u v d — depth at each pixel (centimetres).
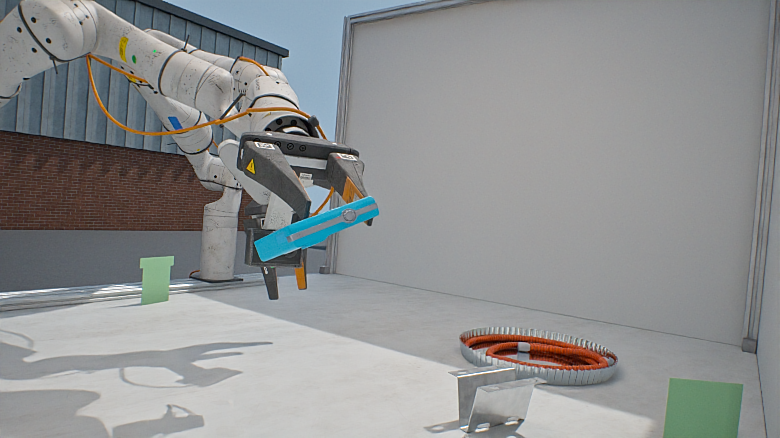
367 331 104.2
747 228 114.5
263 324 103.1
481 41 154.2
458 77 158.5
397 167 171.0
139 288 119.2
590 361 90.3
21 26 66.0
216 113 71.6
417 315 123.6
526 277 144.6
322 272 181.4
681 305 122.0
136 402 60.3
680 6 123.3
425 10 164.7
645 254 126.9
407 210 168.4
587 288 134.9
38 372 66.8
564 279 138.4
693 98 121.4
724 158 117.5
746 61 115.2
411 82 168.6
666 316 123.8
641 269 127.3
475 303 146.0
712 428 51.3
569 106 138.6
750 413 71.7
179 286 126.5
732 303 115.9
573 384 79.0
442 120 161.5
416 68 167.6
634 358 98.1
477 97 154.6
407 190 168.5
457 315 127.2
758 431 65.2
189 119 114.9
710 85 119.3
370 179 177.5
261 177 49.2
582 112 136.6
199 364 75.9
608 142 132.6
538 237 142.9
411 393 71.0
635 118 128.9
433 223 162.6
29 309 98.8
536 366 79.7
